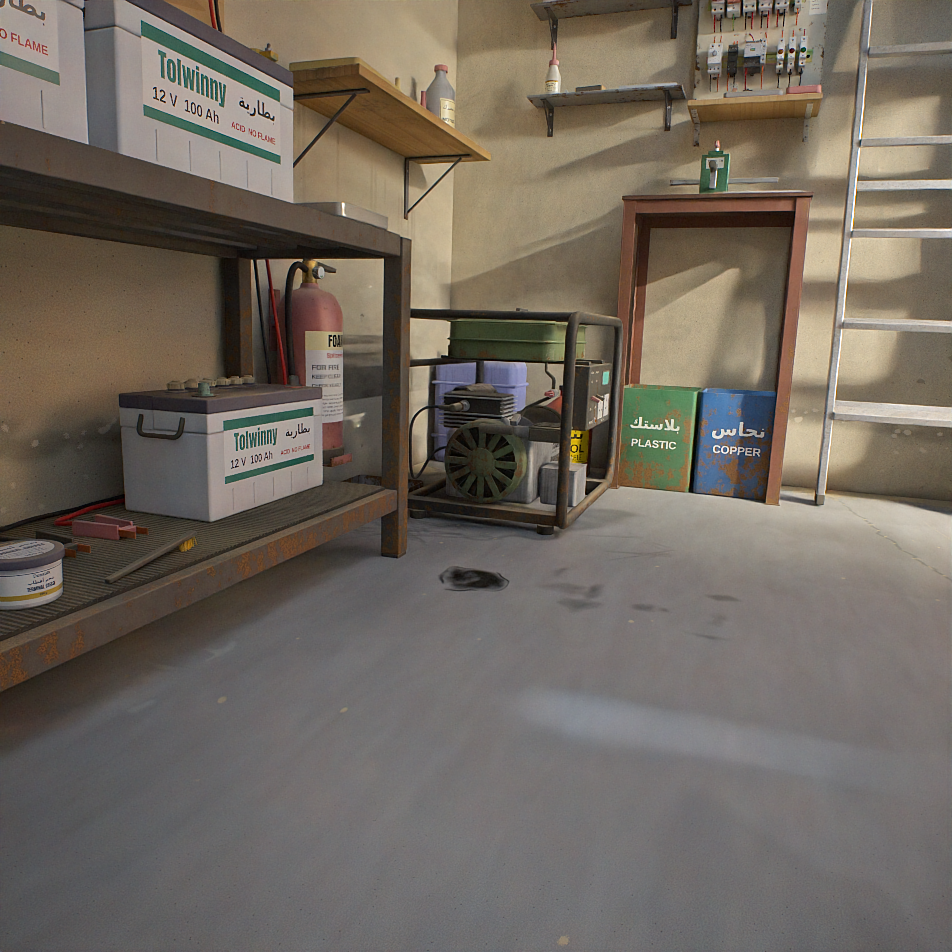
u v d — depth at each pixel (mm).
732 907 593
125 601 832
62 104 726
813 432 2318
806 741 848
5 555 777
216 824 674
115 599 835
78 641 775
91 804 693
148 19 813
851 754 823
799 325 2281
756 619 1222
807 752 825
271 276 1688
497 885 611
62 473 1218
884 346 2209
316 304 1612
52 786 717
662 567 1485
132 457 1177
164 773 747
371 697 921
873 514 2012
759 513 1980
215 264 1512
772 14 2137
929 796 747
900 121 2097
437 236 2508
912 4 2037
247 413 1204
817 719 899
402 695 929
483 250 2593
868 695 965
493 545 1601
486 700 924
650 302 2426
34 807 684
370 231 1262
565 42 2381
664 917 581
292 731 837
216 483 1148
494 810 709
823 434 2074
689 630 1167
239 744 806
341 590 1295
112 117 795
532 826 688
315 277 1646
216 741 810
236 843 650
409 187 2281
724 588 1371
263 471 1260
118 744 796
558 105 2403
